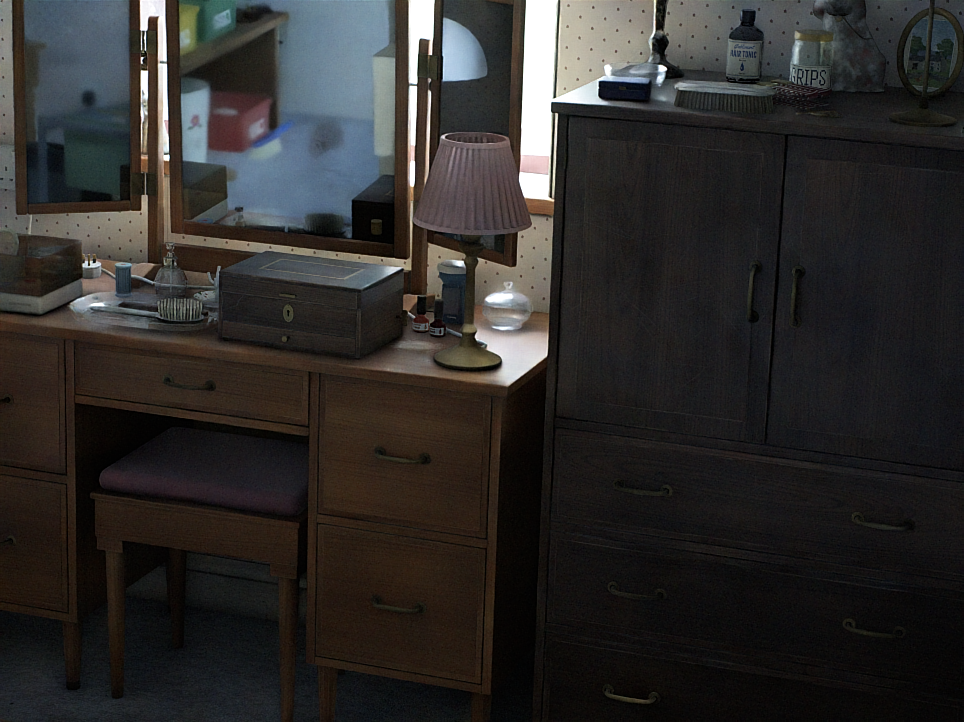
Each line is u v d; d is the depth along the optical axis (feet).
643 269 12.944
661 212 12.830
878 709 13.106
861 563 12.937
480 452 13.398
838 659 13.114
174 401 13.995
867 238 12.482
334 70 14.591
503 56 13.822
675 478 13.179
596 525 13.415
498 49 13.846
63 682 14.947
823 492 12.907
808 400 12.808
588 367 13.193
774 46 14.020
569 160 12.939
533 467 14.019
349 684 15.071
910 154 12.302
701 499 13.157
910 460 12.702
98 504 14.349
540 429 14.062
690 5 14.131
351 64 14.541
